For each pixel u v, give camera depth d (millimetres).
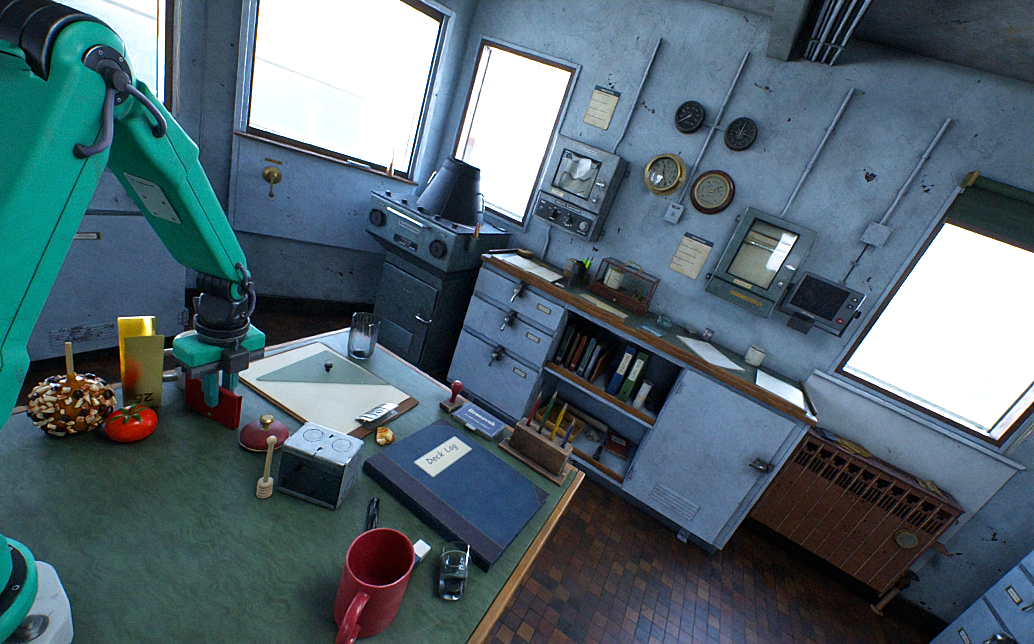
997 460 1900
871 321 1985
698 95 2085
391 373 1025
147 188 433
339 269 2773
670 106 2145
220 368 651
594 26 2211
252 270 2505
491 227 2549
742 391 1849
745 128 1997
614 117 2266
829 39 1652
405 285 2444
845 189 1925
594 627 1550
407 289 2444
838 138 1897
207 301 609
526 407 2331
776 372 2196
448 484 746
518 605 1522
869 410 2064
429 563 625
